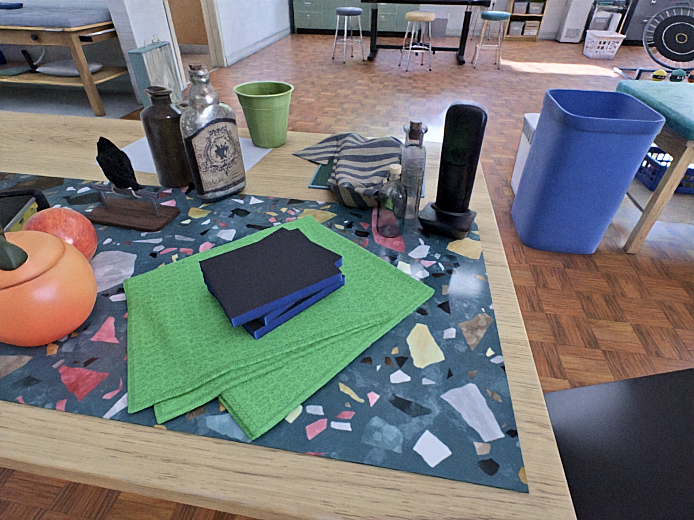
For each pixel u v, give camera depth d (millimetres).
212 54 4707
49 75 3319
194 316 400
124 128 887
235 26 4949
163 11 3533
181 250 515
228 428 320
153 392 339
